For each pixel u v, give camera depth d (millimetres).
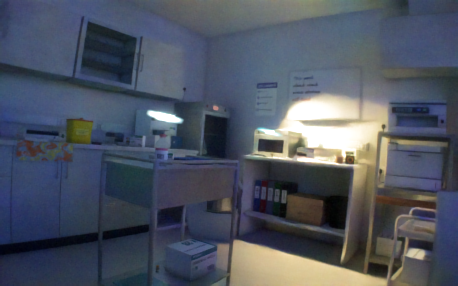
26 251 2082
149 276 1213
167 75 3457
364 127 2974
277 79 3662
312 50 3390
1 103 2332
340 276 2225
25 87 2496
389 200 2191
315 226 2790
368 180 2910
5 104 2361
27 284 1606
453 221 399
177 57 3562
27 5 2165
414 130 2202
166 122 3408
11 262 1848
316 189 3256
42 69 2332
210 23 3874
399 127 2278
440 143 2499
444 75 2445
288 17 3477
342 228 2712
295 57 3524
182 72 3641
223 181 1671
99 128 3089
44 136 2402
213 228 3031
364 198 2903
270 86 3715
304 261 2549
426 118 2260
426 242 2499
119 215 2724
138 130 3362
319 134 3281
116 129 3266
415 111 2166
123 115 3384
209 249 1709
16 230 1978
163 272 1661
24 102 2499
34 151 2070
